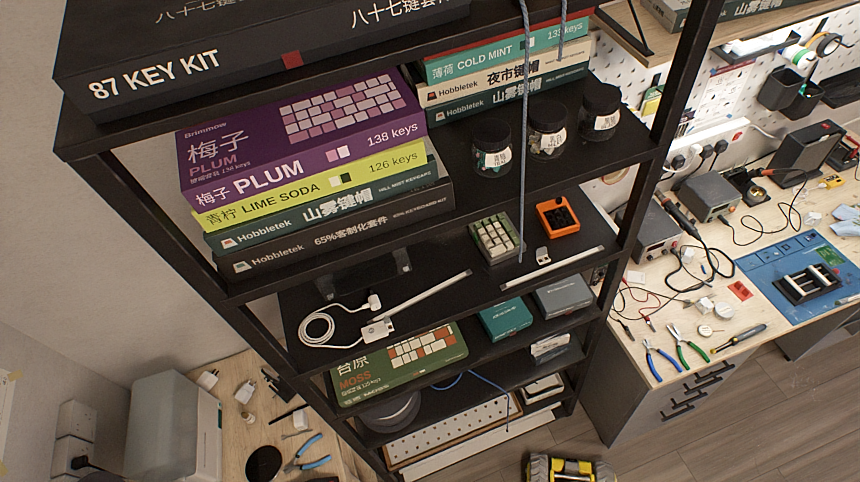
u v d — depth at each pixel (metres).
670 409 1.725
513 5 0.547
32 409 1.098
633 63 1.184
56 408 1.167
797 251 1.515
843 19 1.350
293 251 0.713
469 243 1.101
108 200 0.521
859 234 1.516
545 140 0.781
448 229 0.771
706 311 1.404
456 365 1.224
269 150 0.607
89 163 0.484
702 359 1.340
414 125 0.638
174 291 1.225
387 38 0.524
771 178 1.690
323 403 1.082
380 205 0.705
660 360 1.348
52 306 1.121
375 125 0.618
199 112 0.483
